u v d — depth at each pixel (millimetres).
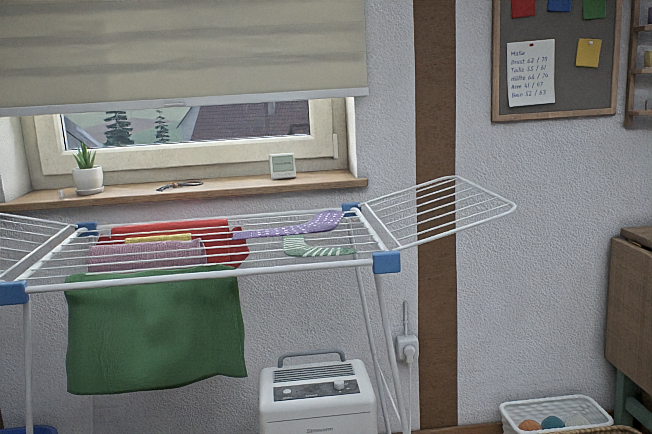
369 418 1494
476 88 1806
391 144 1819
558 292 1987
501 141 1851
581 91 1828
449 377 2017
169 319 1296
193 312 1302
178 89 1701
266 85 1722
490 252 1931
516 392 2057
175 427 1961
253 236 1478
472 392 2040
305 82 1731
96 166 1845
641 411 1934
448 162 1848
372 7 1724
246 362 1934
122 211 1785
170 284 1316
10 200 1779
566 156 1883
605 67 1819
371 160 1824
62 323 1845
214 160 1956
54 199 1748
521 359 2030
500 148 1856
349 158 1978
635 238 1860
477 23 1763
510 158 1866
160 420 1950
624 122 1872
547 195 1906
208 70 1697
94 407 1917
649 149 1905
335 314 1927
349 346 1957
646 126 1886
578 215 1932
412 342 1927
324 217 1629
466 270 1937
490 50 1785
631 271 1841
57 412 1909
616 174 1913
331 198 1839
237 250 1727
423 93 1792
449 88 1797
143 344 1315
